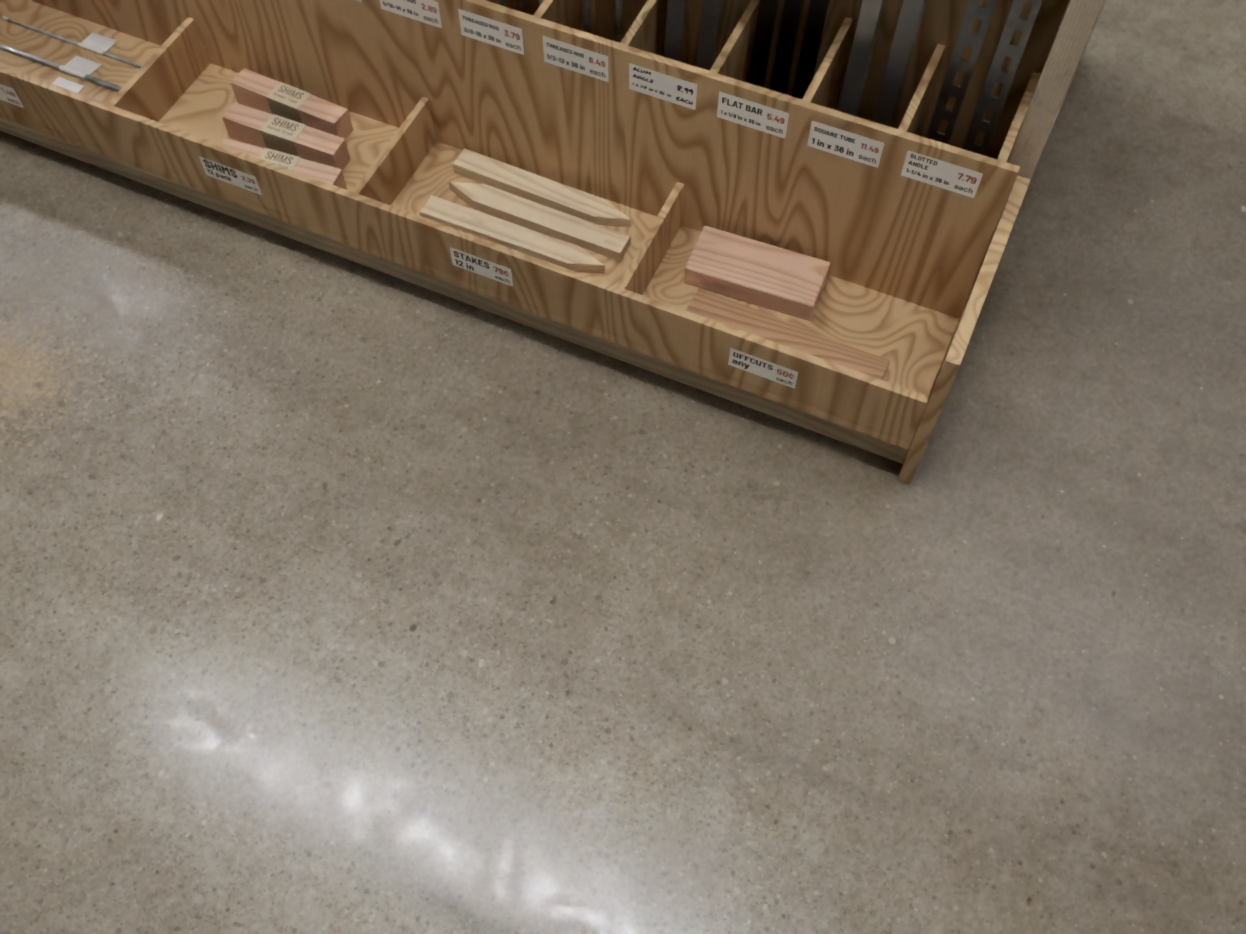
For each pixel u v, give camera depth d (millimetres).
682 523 1738
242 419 1823
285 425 1818
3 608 1668
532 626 1657
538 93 1785
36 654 1635
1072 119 2144
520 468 1782
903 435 1682
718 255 1809
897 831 1521
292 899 1477
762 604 1675
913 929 1463
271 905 1474
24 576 1692
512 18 1688
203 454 1792
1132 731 1587
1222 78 2195
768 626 1658
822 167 1669
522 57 1740
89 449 1796
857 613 1669
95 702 1601
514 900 1477
